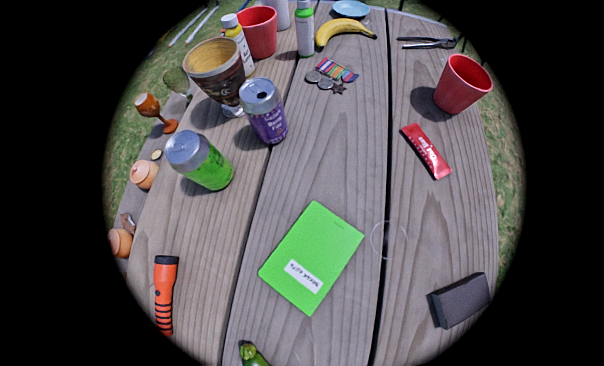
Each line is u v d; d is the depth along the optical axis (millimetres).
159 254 301
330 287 283
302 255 289
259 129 313
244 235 317
